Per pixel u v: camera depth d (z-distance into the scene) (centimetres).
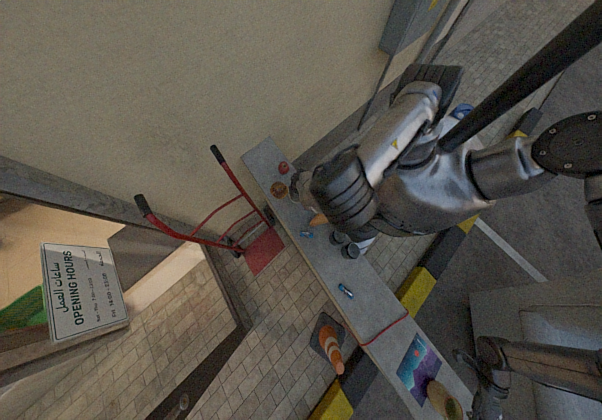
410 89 30.7
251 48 64.0
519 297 108.8
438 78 31.6
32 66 35.6
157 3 41.5
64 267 51.7
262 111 89.0
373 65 140.9
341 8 80.5
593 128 29.5
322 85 110.3
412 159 44.6
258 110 86.7
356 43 105.9
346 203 22.5
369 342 66.9
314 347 135.9
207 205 110.1
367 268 78.0
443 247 156.7
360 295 73.9
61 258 52.3
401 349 67.0
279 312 146.4
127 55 43.7
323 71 101.8
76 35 36.8
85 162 52.2
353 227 23.7
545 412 85.4
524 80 30.9
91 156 52.3
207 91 63.3
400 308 72.2
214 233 142.8
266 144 103.6
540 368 36.6
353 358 132.3
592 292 81.3
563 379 33.6
